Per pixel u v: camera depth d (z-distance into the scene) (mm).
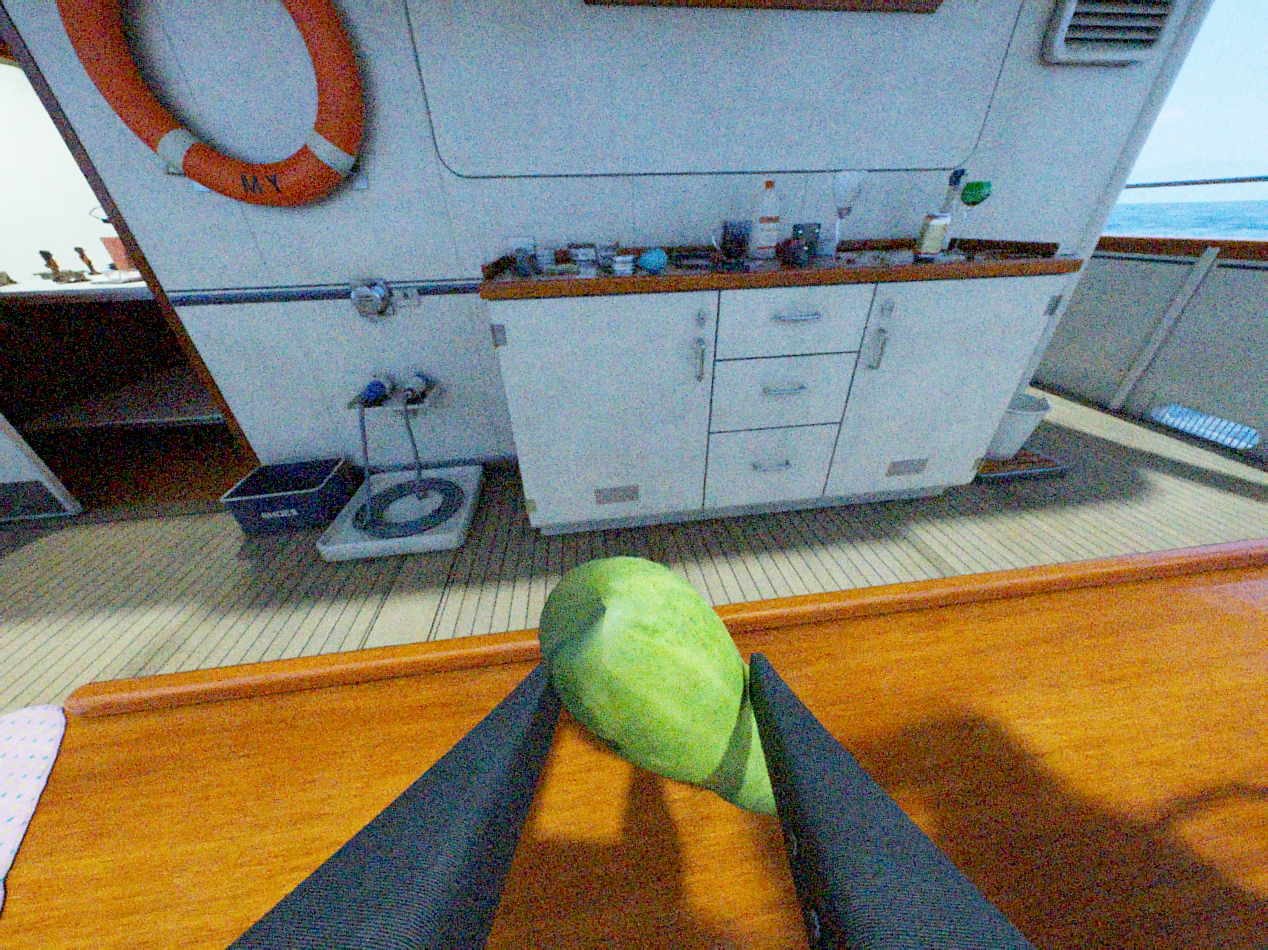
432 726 281
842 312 1210
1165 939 193
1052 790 243
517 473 1974
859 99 1408
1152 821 229
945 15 1327
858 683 300
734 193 1506
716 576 1385
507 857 77
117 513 1770
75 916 207
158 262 1390
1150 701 285
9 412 2113
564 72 1278
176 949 197
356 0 1152
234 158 1284
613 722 88
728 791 137
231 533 1639
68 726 287
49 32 1110
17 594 1388
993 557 1430
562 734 275
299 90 1227
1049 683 297
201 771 261
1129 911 200
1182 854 217
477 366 1698
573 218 1480
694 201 1502
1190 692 289
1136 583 373
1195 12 1401
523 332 1123
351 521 1628
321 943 51
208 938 200
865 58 1355
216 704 298
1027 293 1255
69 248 2348
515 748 83
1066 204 1676
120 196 1294
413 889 57
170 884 217
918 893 56
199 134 1247
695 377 1253
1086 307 2522
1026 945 50
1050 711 280
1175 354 2162
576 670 85
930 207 1616
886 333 1223
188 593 1374
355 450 1812
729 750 115
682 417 1315
